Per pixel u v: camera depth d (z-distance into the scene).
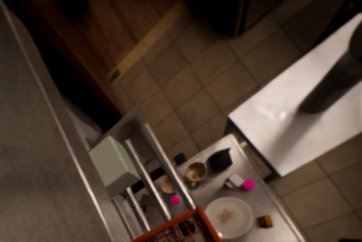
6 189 0.166
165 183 0.901
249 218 0.748
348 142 1.204
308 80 0.646
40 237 0.148
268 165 0.732
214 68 1.537
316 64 0.635
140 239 0.335
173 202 0.879
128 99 1.911
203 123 1.596
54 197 0.139
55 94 0.157
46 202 0.143
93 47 2.079
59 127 0.134
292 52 1.309
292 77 0.665
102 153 0.323
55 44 0.738
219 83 1.526
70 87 1.350
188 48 1.623
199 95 1.600
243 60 1.443
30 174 0.150
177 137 1.702
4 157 0.166
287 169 0.683
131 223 0.967
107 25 1.983
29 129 0.148
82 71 0.884
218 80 1.528
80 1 2.025
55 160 0.136
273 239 0.729
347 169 1.212
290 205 1.354
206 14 1.545
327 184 1.258
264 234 0.742
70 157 0.129
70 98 1.213
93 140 1.187
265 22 1.370
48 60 1.217
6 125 0.162
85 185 0.125
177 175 0.401
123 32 1.901
